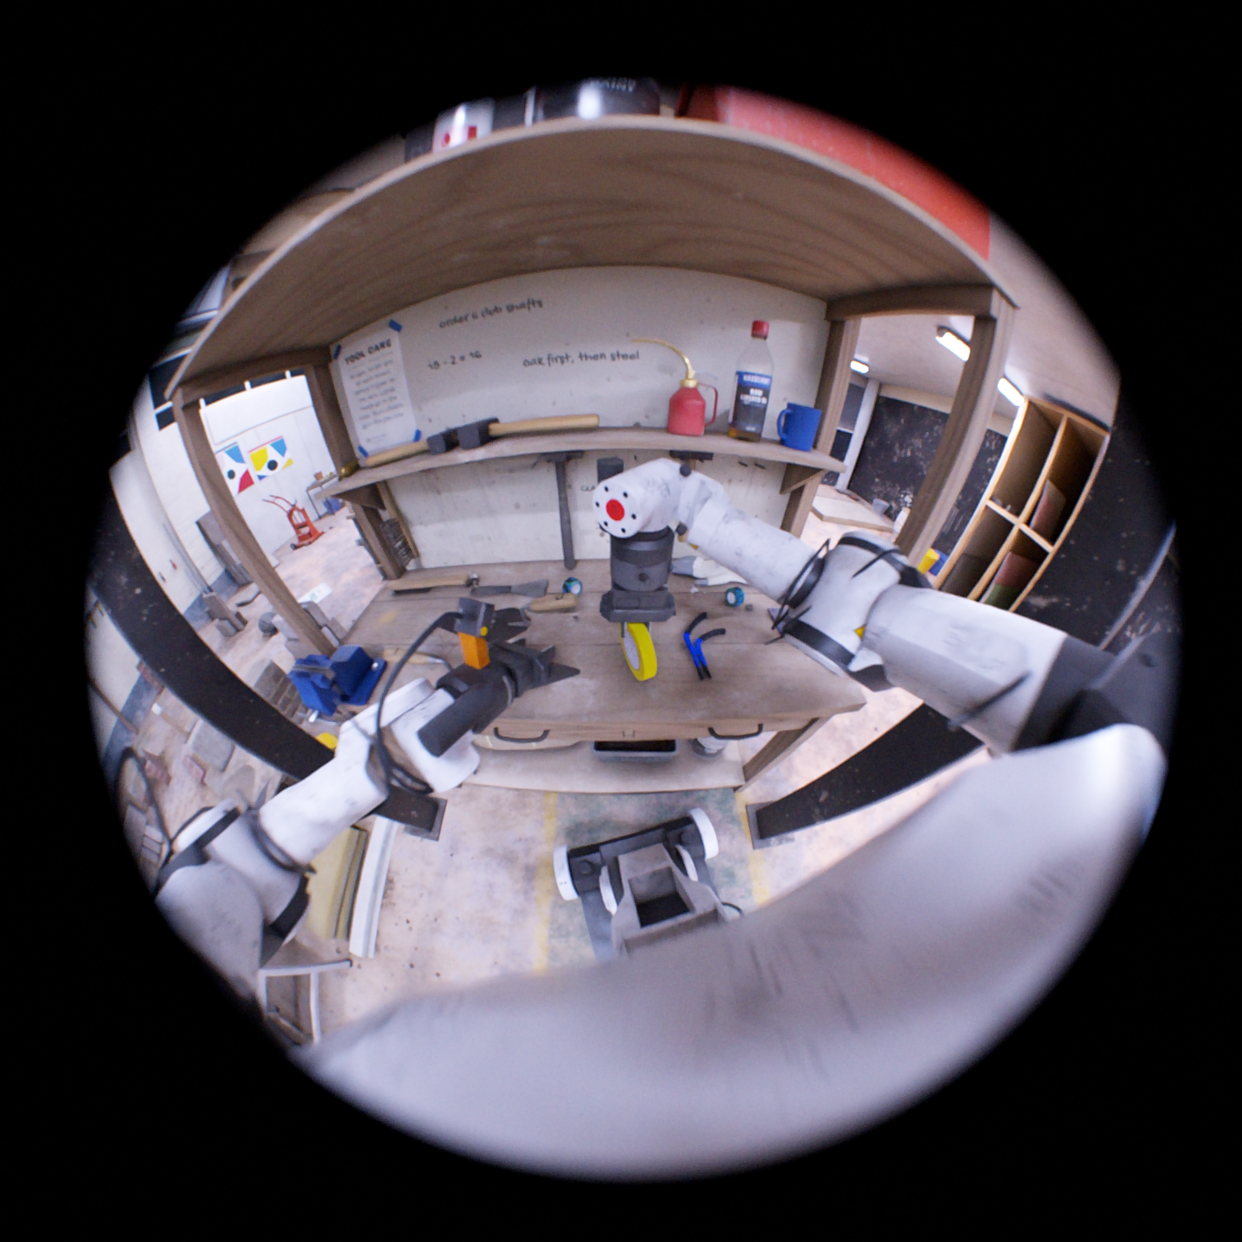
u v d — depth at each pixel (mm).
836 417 504
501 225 158
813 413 449
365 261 118
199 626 1717
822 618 228
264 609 2019
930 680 146
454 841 947
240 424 1729
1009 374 637
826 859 899
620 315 414
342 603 2052
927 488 299
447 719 241
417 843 909
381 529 650
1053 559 148
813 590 248
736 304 386
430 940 638
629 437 471
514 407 543
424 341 392
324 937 422
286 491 3242
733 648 618
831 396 470
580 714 503
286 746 414
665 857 481
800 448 508
